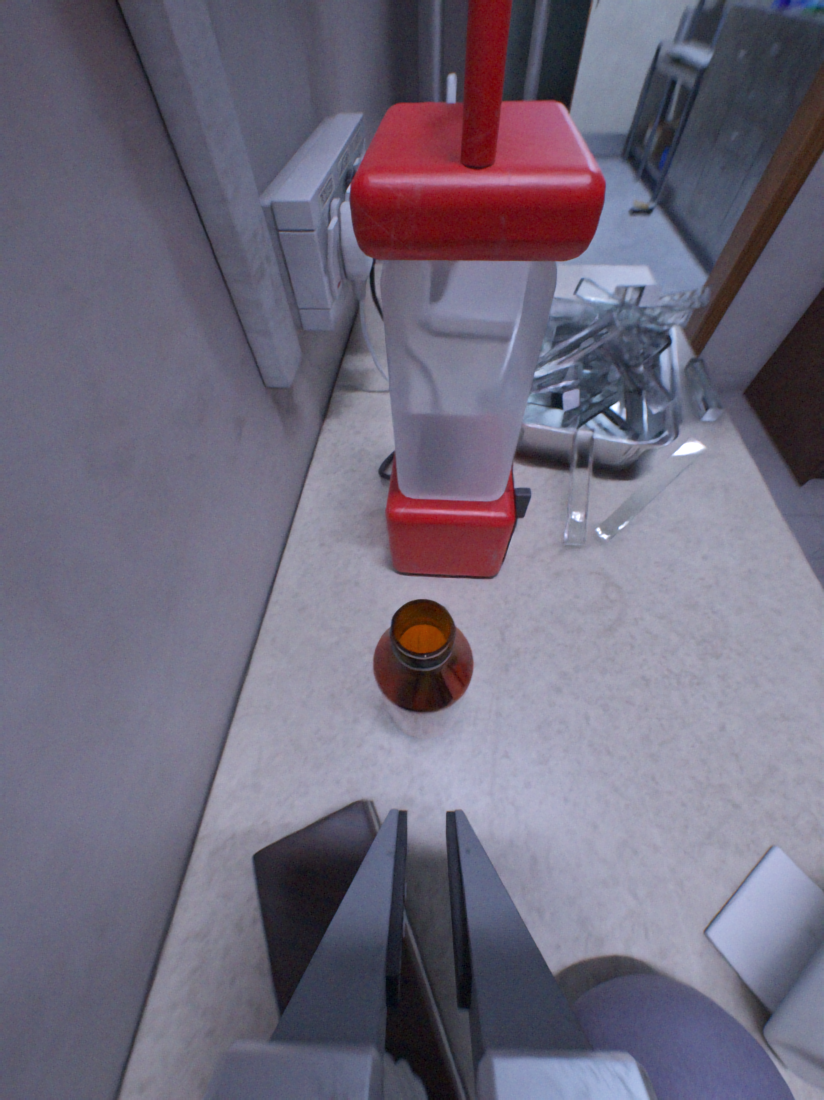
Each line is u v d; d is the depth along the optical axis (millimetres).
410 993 143
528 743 224
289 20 268
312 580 285
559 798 210
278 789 215
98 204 132
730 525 304
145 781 169
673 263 2451
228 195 178
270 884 160
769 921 179
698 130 2485
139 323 153
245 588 248
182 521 184
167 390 170
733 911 181
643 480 331
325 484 335
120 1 134
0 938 113
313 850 166
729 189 2175
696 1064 124
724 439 355
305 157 272
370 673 248
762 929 178
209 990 174
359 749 224
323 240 257
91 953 145
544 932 182
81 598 134
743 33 2123
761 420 1637
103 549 142
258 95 233
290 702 239
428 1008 143
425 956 178
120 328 144
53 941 130
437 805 209
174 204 168
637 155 3616
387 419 380
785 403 1525
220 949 181
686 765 217
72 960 137
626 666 247
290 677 247
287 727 232
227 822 207
